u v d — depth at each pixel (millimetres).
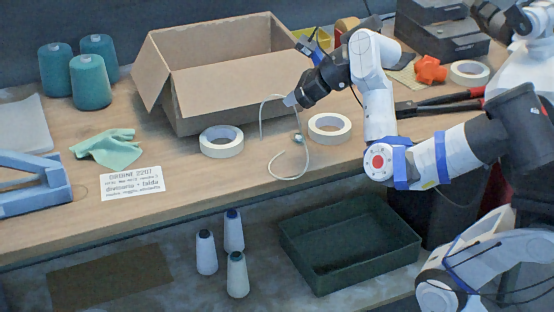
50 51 1907
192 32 1903
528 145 1189
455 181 2219
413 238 2342
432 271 1754
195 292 2247
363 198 2508
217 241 2451
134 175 1647
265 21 1969
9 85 2023
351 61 1434
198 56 1950
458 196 2277
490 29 1862
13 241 1457
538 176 1397
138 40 2111
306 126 1821
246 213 2578
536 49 1345
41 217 1522
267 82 1722
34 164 1496
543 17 1305
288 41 1865
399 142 1409
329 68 1486
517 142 1199
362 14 2400
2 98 1961
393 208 2511
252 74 1716
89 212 1535
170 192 1592
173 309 2187
